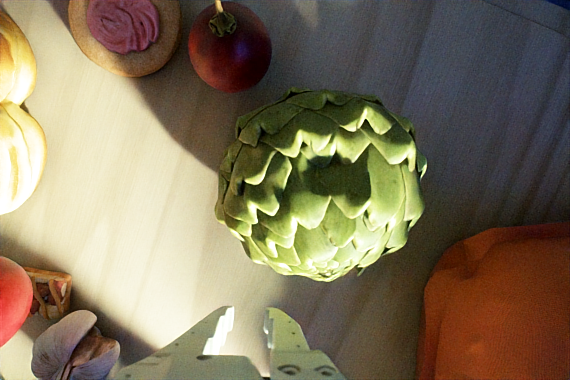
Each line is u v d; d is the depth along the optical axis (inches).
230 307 6.02
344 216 5.58
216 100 9.26
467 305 7.32
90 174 9.37
